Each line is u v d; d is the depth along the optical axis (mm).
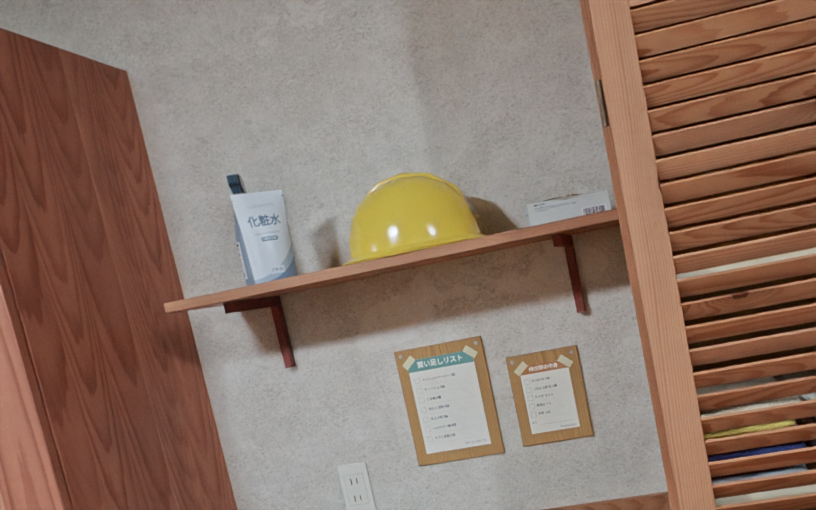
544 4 1533
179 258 1727
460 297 1647
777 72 982
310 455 1753
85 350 1414
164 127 1686
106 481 1408
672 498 1097
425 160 1614
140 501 1486
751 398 1047
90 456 1381
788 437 1045
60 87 1469
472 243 1366
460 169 1606
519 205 1600
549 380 1639
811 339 1022
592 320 1614
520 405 1658
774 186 992
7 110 1332
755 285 1527
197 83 1660
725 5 979
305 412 1739
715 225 1009
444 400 1679
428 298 1658
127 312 1544
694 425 1052
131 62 1674
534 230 1347
